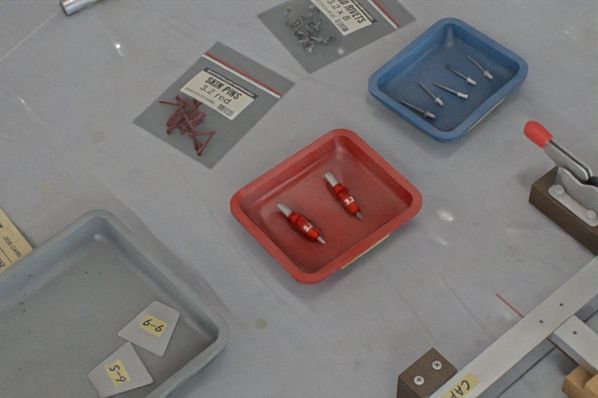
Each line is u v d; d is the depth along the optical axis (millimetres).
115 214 1031
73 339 956
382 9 1162
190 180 1050
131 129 1086
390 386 927
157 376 934
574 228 993
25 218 1031
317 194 1032
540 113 1082
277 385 931
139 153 1069
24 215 1033
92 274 991
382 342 950
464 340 949
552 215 1007
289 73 1120
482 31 1144
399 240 1006
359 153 1042
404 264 992
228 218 1025
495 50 1101
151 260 968
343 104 1096
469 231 1009
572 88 1098
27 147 1077
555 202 995
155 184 1049
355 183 1038
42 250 977
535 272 984
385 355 943
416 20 1155
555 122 1076
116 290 981
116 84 1118
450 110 1082
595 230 977
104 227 1003
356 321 962
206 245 1009
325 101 1098
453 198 1030
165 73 1125
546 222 1012
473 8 1162
